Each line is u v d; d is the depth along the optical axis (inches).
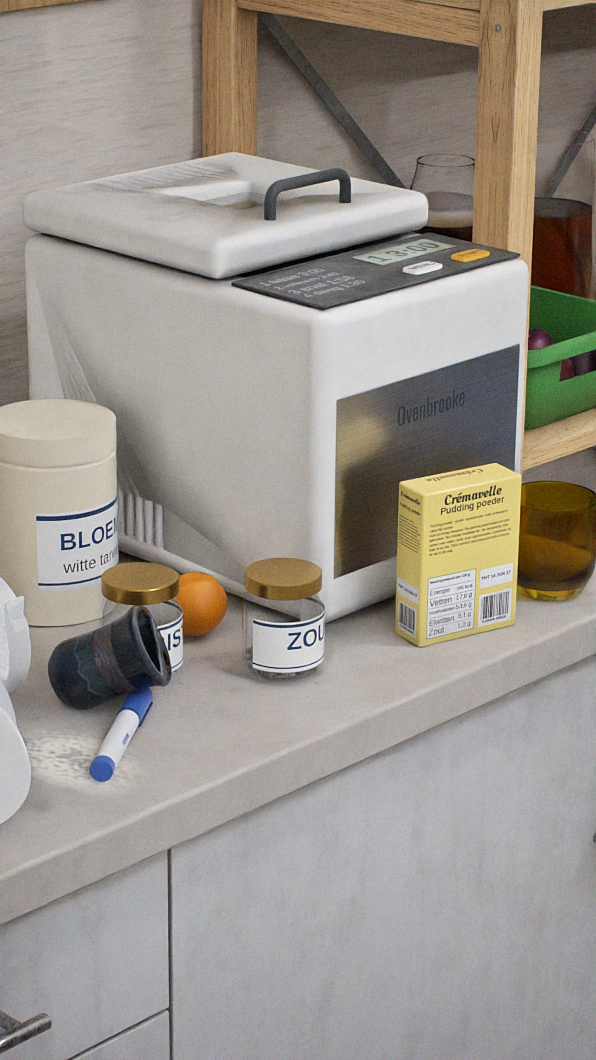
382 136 103.09
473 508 77.48
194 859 70.67
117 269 80.79
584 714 83.40
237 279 78.42
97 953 68.69
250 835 72.22
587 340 91.40
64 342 83.54
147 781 69.13
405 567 77.92
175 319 79.33
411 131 104.33
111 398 82.54
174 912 70.63
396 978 79.37
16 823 66.68
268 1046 75.40
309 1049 76.95
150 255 79.46
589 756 84.28
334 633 79.14
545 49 109.43
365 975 78.10
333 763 72.78
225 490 79.69
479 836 80.73
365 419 77.31
